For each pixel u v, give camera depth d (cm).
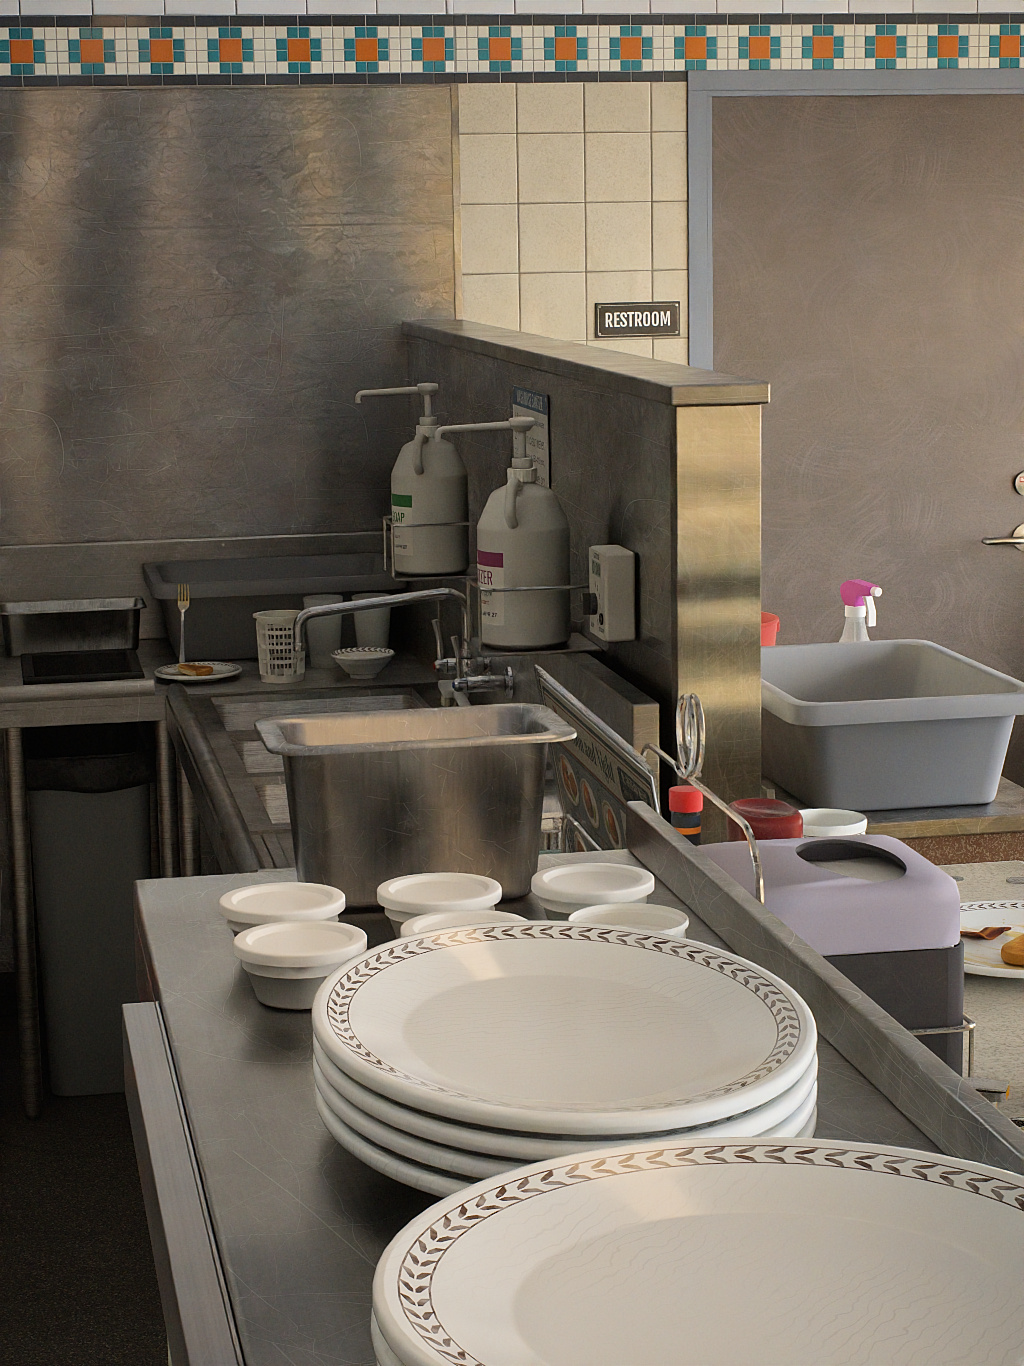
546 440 457.5
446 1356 80.0
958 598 641.1
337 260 598.0
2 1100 552.9
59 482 594.3
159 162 587.0
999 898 274.0
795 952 131.7
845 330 624.6
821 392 626.0
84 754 583.6
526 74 599.2
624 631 400.4
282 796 451.6
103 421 594.0
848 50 612.5
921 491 634.8
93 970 549.6
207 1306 98.6
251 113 589.0
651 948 124.0
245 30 585.8
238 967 141.4
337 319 600.2
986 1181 93.8
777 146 614.2
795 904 197.4
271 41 587.3
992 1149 106.1
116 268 589.0
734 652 379.3
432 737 158.6
